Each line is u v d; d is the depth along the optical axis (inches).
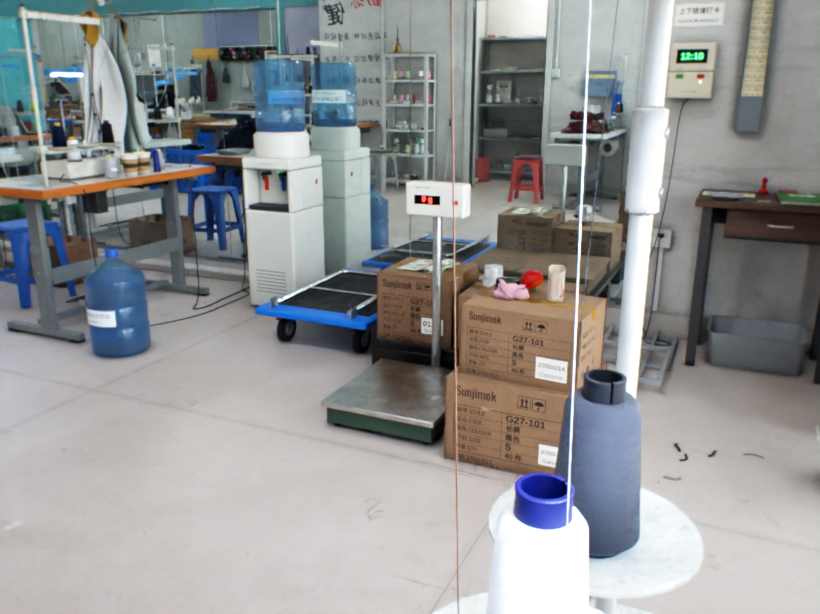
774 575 76.28
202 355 137.66
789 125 131.02
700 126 136.92
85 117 188.16
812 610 71.23
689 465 98.24
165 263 197.74
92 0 183.02
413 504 88.91
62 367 131.69
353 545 80.97
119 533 83.08
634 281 20.74
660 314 148.26
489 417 95.25
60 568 77.09
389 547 80.64
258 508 88.00
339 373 129.22
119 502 89.23
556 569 12.58
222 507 88.20
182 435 106.27
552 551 12.49
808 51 127.04
